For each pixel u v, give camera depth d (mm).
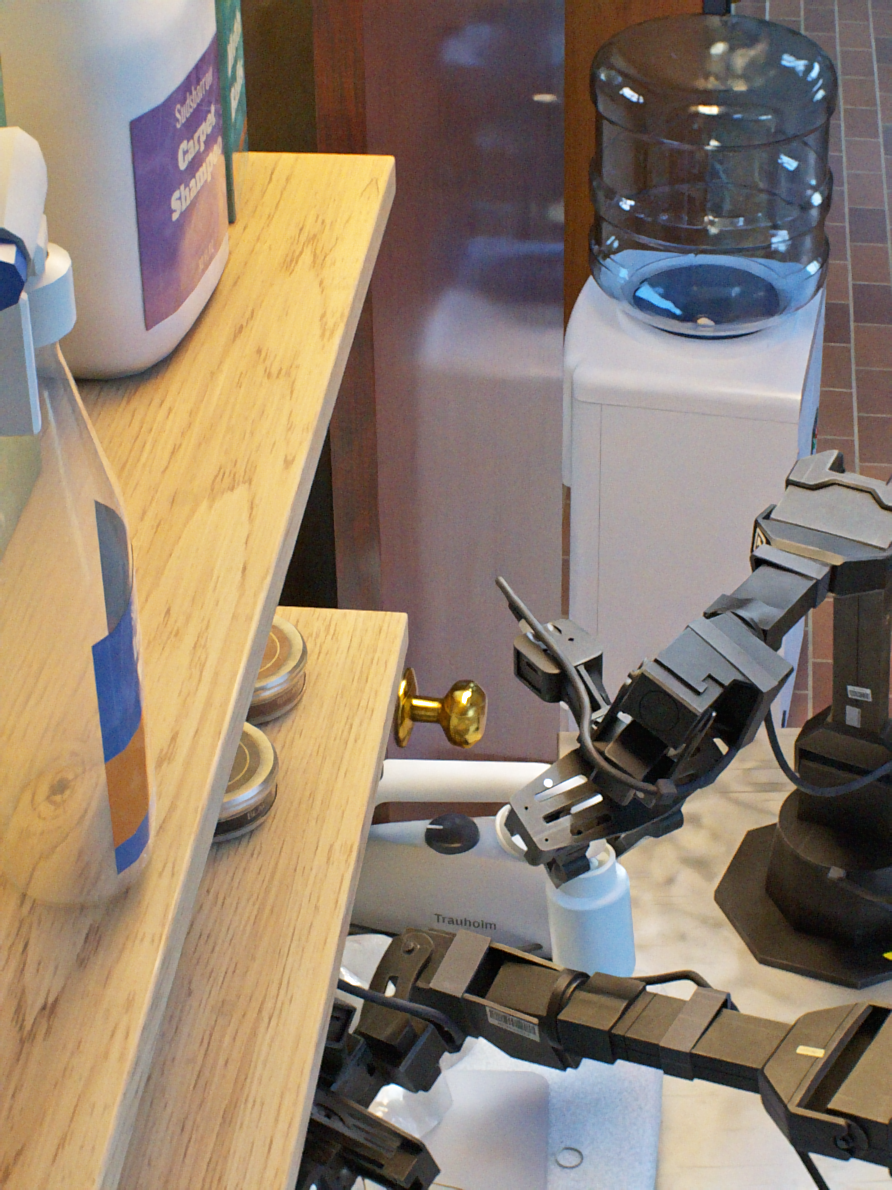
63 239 1168
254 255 1317
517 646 1727
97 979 891
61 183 1152
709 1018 1488
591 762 1666
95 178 1150
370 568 2001
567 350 3325
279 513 1124
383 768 1979
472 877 1994
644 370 3271
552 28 2566
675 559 3387
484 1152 1820
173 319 1216
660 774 1654
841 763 2110
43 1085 849
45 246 825
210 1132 1229
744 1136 1970
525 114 2454
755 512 3322
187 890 939
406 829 2026
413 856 2007
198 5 1187
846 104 5343
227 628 1057
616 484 3345
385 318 1925
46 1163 820
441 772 1977
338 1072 1521
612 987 1530
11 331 792
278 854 1394
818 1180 1498
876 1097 1399
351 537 1988
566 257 4117
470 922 2002
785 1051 1448
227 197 1338
